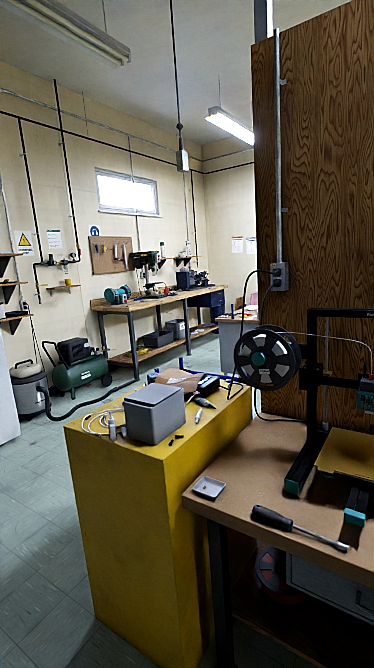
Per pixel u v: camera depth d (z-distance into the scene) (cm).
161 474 96.3
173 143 532.2
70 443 119.5
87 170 401.4
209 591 122.9
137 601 117.9
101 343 427.7
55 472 237.8
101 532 121.1
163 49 315.8
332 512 88.6
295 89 113.6
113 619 130.2
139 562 112.0
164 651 115.4
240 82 387.2
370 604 76.9
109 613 130.9
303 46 109.6
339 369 125.8
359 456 94.7
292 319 131.5
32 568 162.7
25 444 279.1
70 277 391.2
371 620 77.9
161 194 515.9
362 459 93.2
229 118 383.5
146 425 101.9
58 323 381.9
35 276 347.5
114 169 435.8
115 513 113.5
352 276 116.5
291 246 125.6
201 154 599.3
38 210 353.8
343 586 79.7
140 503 104.7
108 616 131.8
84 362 376.4
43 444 276.9
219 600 107.7
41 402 324.4
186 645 111.7
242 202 578.0
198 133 536.8
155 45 309.0
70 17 209.7
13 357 341.6
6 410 275.1
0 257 319.5
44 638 131.5
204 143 586.4
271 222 127.8
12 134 327.1
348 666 97.3
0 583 156.1
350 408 126.7
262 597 118.6
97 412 127.3
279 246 125.3
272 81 117.0
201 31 294.6
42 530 185.9
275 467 108.8
